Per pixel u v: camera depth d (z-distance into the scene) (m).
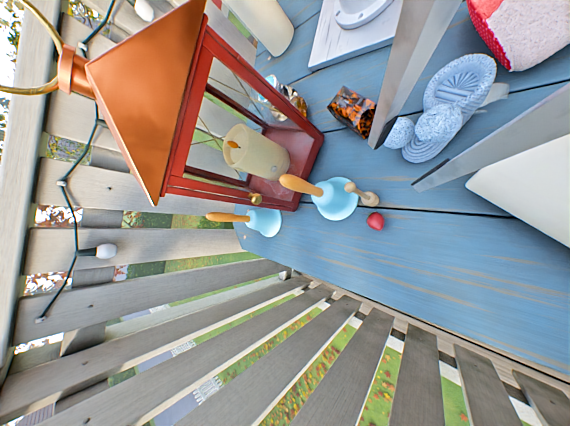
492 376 0.523
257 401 0.356
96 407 0.307
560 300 0.161
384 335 0.635
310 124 0.284
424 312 0.220
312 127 0.292
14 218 0.311
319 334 0.585
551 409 0.445
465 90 0.179
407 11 0.057
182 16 0.133
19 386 0.319
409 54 0.066
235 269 0.724
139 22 0.416
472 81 0.176
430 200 0.227
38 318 0.354
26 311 0.346
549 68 0.178
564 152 0.124
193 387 0.374
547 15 0.149
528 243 0.175
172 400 0.343
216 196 0.220
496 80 0.200
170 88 0.143
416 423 0.363
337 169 0.313
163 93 0.142
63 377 0.344
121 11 0.392
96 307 0.421
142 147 0.145
